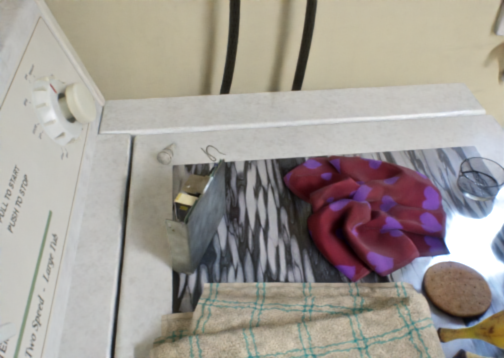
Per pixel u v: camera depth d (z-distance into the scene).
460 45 0.863
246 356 0.432
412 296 0.462
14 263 0.441
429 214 0.587
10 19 0.578
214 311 0.475
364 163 0.647
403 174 0.615
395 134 0.717
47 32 0.642
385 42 0.841
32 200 0.497
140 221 0.586
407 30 0.831
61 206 0.547
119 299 0.533
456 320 0.499
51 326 0.467
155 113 0.740
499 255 0.560
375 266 0.528
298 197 0.619
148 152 0.676
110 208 0.599
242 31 0.796
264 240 0.568
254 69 0.845
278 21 0.793
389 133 0.718
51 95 0.563
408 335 0.443
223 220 0.589
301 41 0.769
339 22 0.807
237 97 0.775
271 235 0.574
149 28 0.774
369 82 0.891
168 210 0.599
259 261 0.546
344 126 0.728
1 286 0.416
